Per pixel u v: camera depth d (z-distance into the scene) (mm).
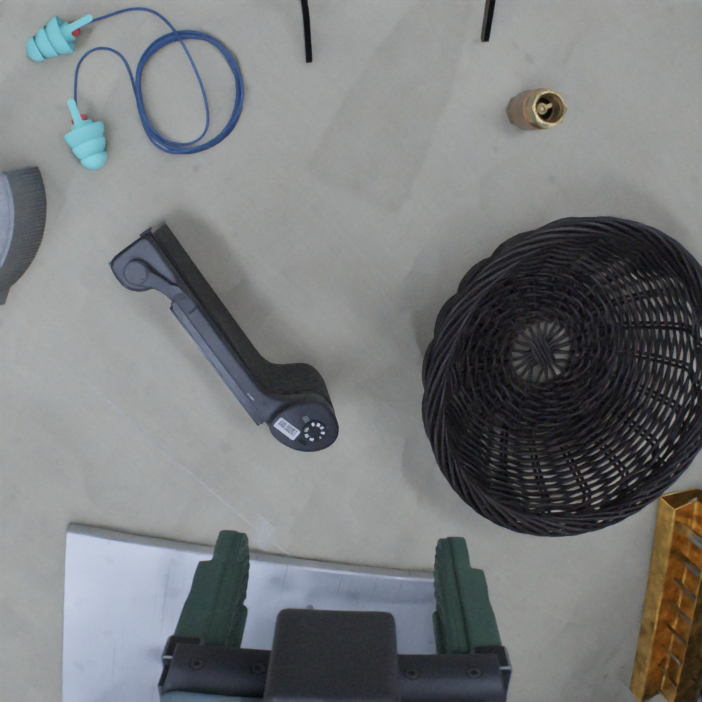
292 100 490
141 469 549
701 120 538
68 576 548
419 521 599
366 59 489
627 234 451
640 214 552
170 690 172
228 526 574
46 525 550
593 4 499
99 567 550
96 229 494
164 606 569
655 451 542
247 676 178
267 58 478
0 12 438
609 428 574
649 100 527
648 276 521
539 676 676
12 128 463
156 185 492
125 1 451
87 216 490
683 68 523
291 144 498
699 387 523
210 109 483
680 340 533
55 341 511
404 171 516
